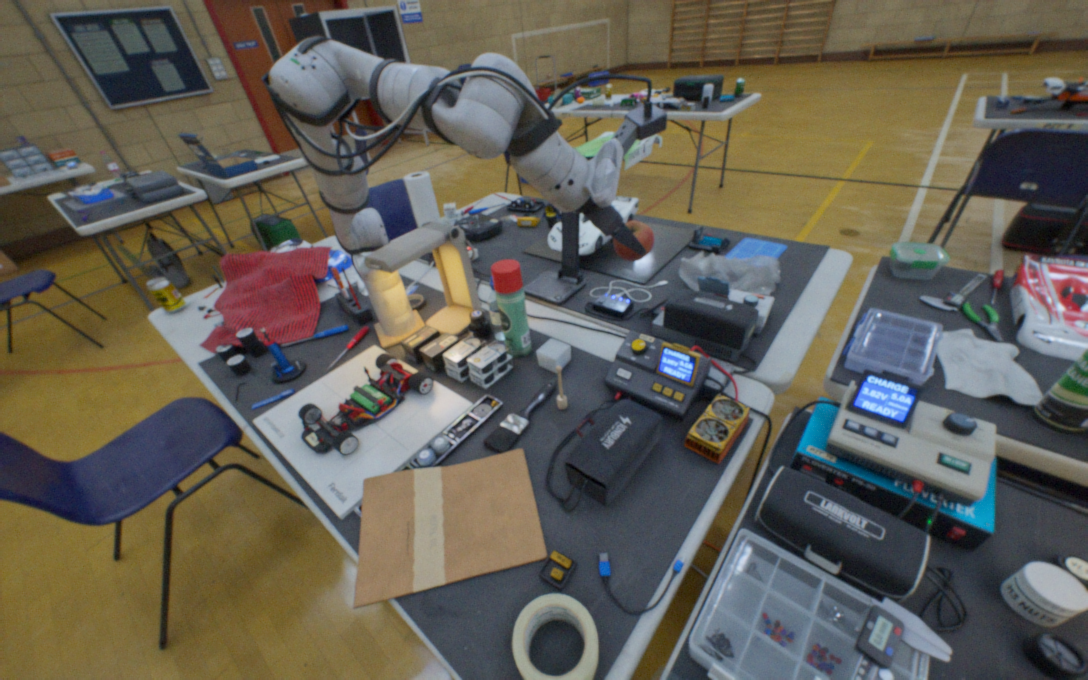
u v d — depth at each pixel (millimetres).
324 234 3693
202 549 1543
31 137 4290
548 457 789
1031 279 970
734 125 5547
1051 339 851
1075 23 6791
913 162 3788
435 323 1162
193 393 2288
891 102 5578
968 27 7491
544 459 786
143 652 1290
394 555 667
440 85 464
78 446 2056
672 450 770
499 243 1584
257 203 5148
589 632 518
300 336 1213
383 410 899
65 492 1173
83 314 3224
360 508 742
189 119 5151
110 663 1276
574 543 655
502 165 5267
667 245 1404
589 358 1000
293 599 1365
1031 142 1841
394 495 737
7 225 4362
